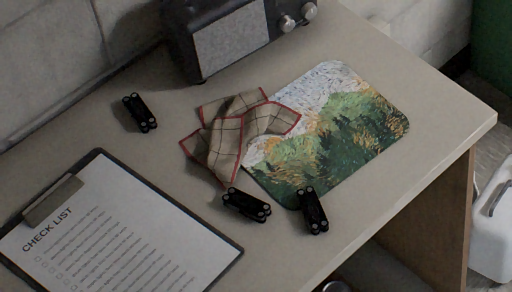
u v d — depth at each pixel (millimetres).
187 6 1669
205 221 1592
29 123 1697
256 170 1653
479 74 2819
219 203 1617
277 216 1603
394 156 1677
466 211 1989
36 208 1588
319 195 1624
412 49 2551
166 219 1592
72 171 1648
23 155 1671
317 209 1592
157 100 1746
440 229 2108
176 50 1706
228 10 1682
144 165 1661
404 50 1821
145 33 1789
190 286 1519
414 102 1748
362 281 2321
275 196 1622
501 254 2306
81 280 1524
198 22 1658
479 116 1730
